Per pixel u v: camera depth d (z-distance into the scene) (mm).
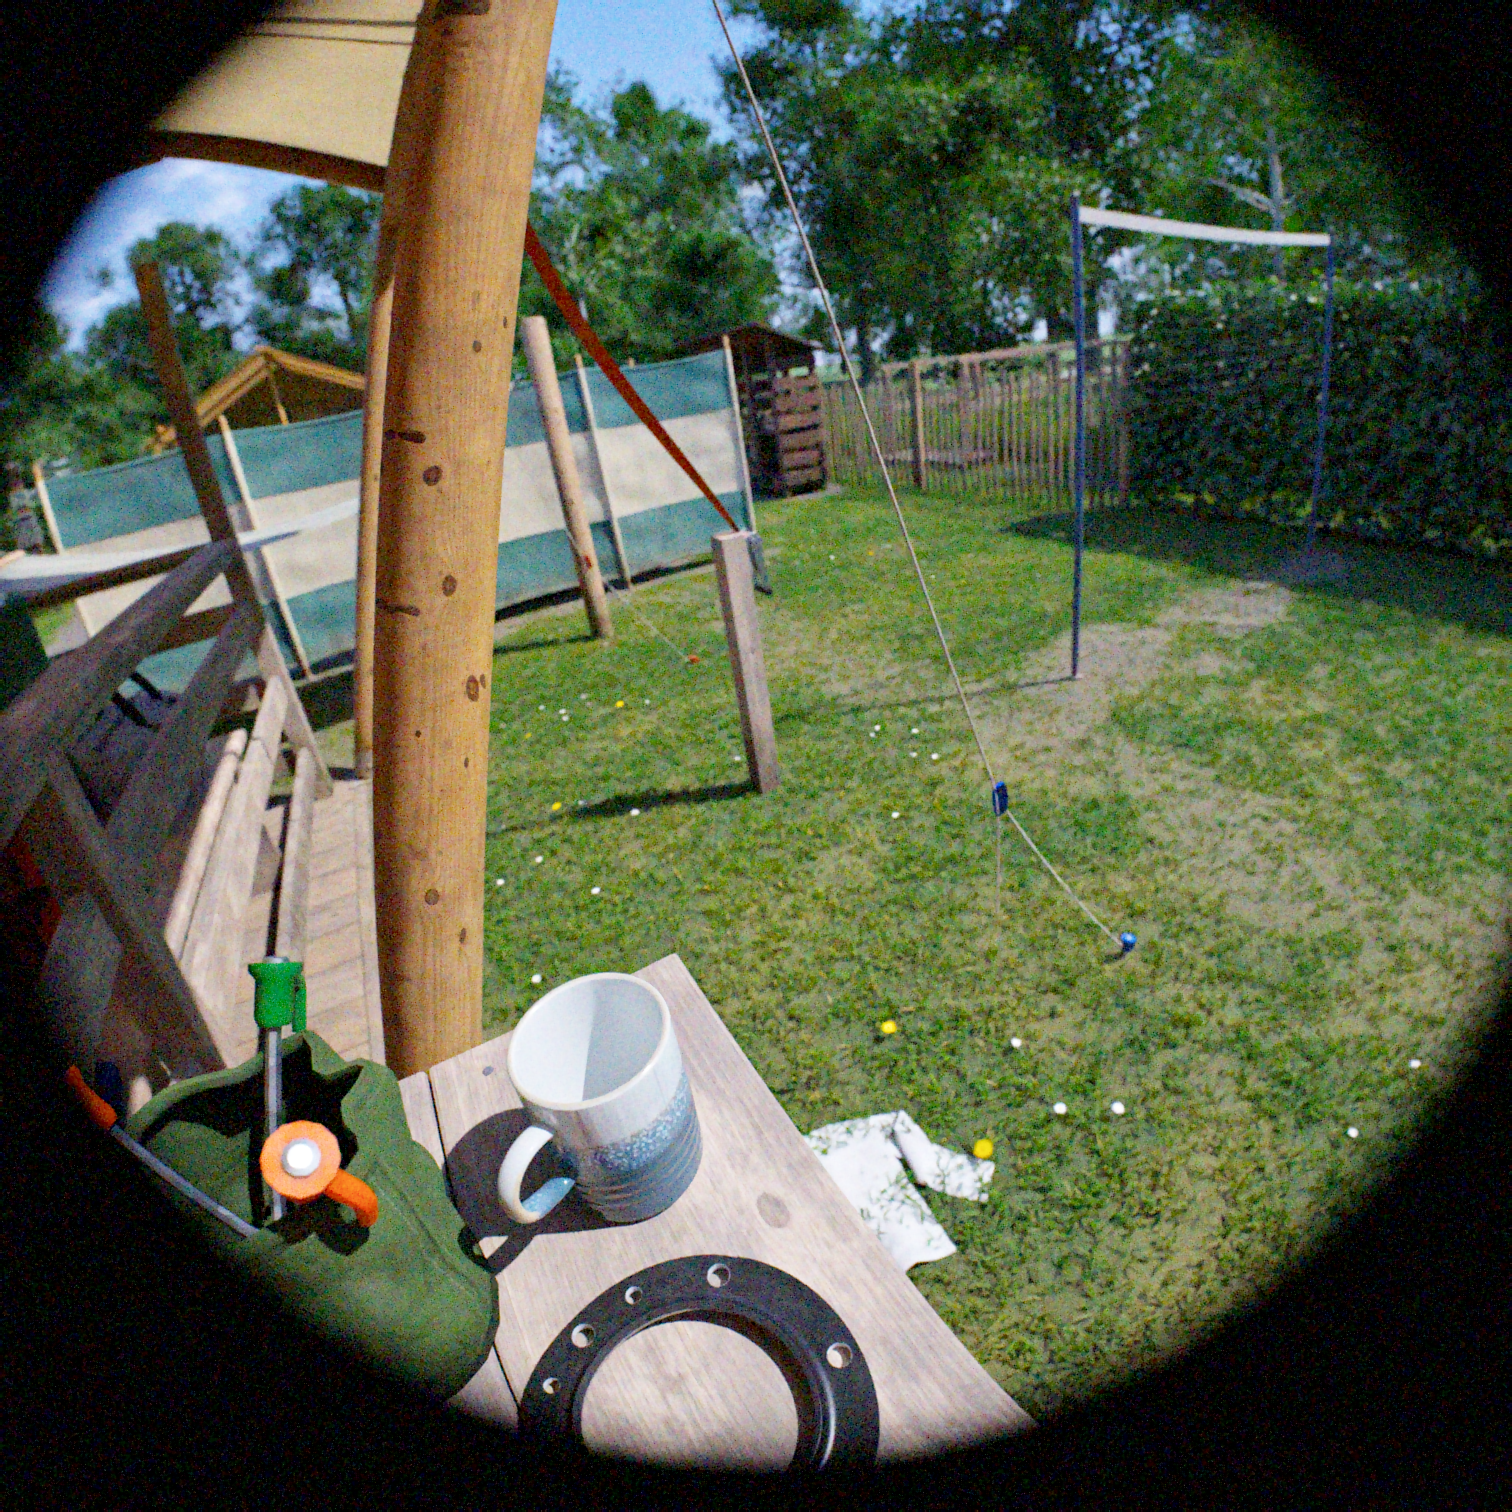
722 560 1834
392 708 536
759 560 1879
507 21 432
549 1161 392
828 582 3944
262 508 3356
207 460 1976
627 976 383
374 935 1713
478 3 421
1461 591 2701
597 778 2305
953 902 1573
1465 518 2891
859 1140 1083
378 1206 242
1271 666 2361
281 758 2323
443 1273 271
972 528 4676
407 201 462
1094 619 2995
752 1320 294
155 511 3143
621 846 1940
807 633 3303
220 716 2192
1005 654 2763
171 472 3124
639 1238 345
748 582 1876
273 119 1625
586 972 1517
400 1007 599
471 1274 300
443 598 522
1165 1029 1191
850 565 4228
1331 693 2150
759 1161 381
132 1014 769
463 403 495
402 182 1694
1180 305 3856
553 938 1628
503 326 505
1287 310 3321
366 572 2320
